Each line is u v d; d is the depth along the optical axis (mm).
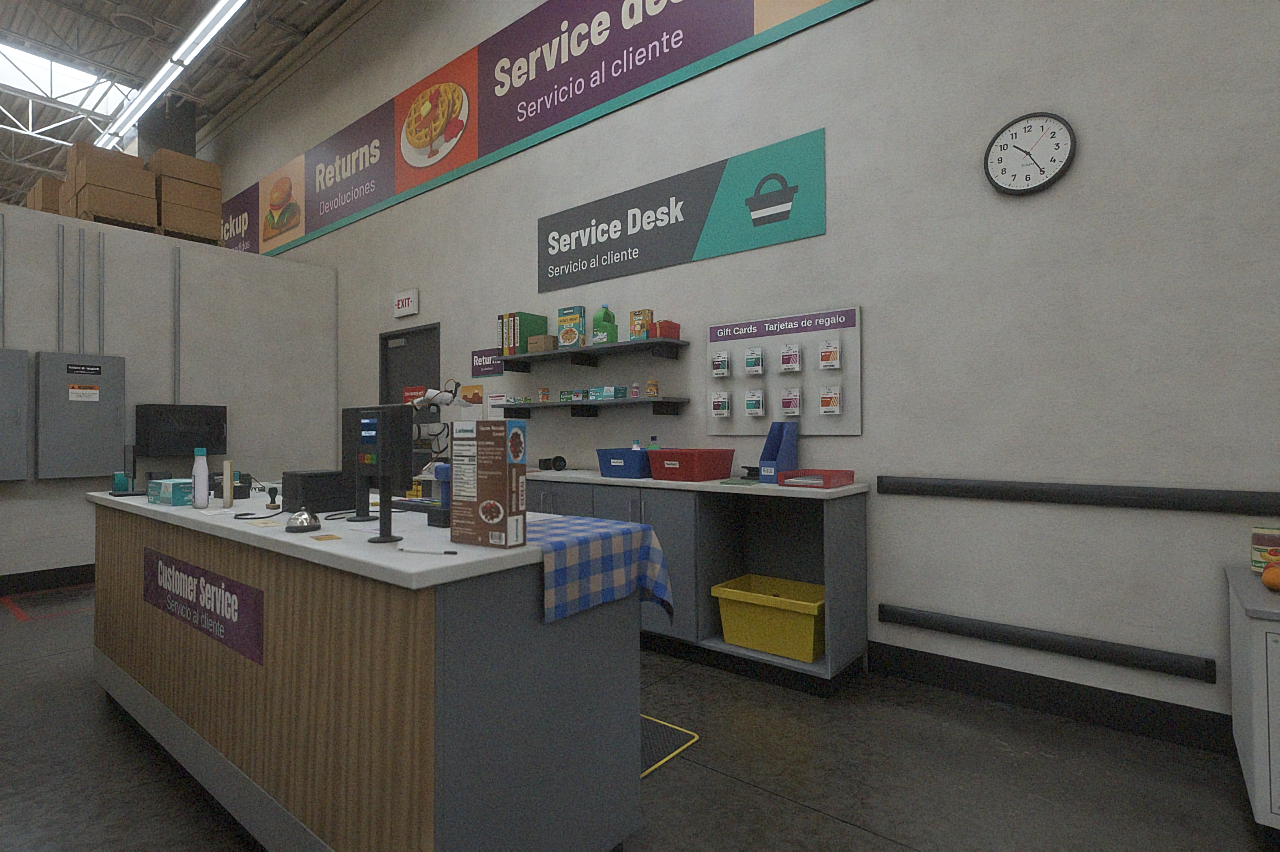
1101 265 2555
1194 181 2383
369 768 1347
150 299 5391
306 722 1534
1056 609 2641
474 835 1319
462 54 5242
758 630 3057
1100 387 2553
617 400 3803
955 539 2883
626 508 3465
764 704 2742
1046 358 2669
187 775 2180
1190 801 2036
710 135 3727
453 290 5325
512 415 4569
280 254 7495
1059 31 2652
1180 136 2409
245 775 1757
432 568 1228
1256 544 2137
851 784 2125
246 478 3004
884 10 3102
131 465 2689
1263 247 2267
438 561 1288
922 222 2982
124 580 2553
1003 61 2779
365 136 6234
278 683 1636
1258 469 2270
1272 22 2261
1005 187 2734
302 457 6325
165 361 5466
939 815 1956
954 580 2884
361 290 6295
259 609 1715
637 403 3972
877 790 2090
